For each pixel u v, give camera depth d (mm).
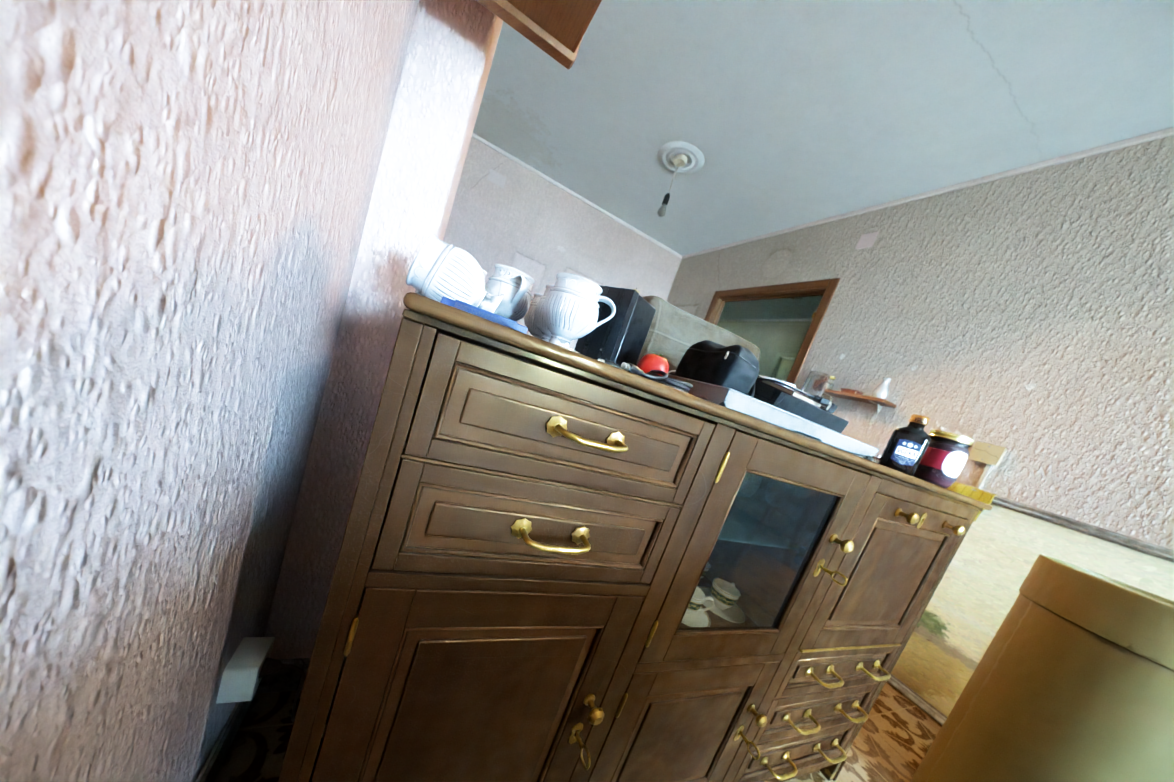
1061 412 1434
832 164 2074
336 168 422
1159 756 721
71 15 132
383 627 387
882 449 1933
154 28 163
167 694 366
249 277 301
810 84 1664
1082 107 1396
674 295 4010
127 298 189
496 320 391
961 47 1339
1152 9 1091
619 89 2061
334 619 365
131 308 193
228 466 359
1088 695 796
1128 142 1442
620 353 626
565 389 392
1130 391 1308
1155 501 1213
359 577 363
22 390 151
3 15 114
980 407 1641
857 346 2174
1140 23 1128
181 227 212
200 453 301
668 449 471
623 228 3722
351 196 504
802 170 2196
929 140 1736
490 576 424
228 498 380
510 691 480
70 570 201
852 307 2258
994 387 1617
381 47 458
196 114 200
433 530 381
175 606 331
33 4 121
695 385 622
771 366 4953
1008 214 1720
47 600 192
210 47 197
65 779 246
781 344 4914
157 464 250
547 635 484
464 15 591
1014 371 1575
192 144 203
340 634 371
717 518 539
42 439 165
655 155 2517
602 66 1948
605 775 606
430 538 387
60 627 206
